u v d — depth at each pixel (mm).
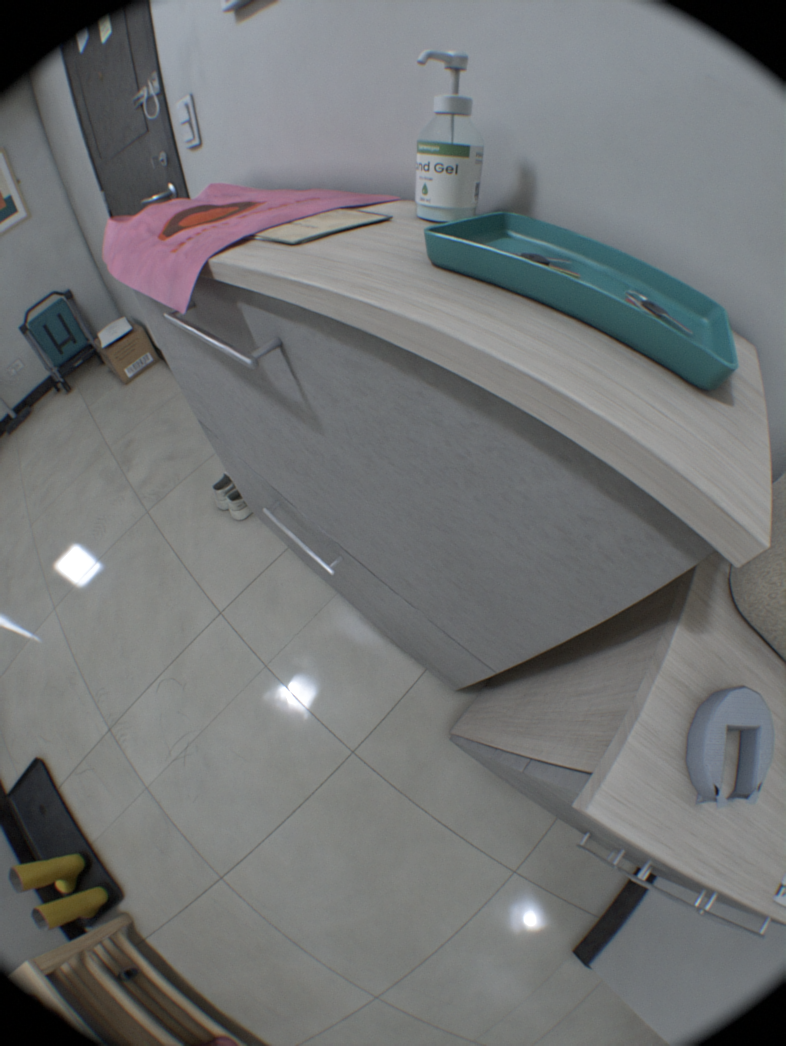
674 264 207
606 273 205
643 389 136
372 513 404
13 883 297
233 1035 308
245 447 614
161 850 665
